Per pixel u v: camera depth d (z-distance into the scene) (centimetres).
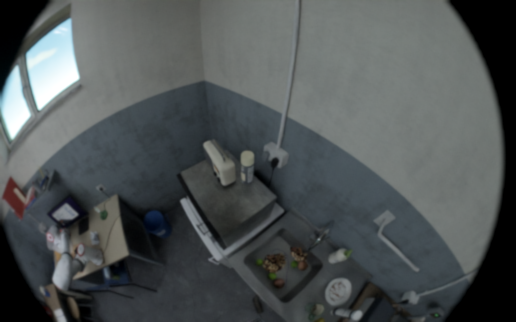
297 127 64.8
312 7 29.2
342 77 37.9
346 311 34.3
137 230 151.8
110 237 77.9
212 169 89.5
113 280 67.0
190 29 78.3
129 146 101.5
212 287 115.7
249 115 89.8
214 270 130.7
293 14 35.9
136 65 71.0
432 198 21.8
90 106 60.2
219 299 105.8
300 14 34.1
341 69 36.6
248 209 71.1
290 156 77.3
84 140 66.8
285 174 87.6
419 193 26.8
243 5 47.1
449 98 10.0
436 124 17.0
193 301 100.1
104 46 44.5
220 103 112.4
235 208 71.3
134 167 114.5
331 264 67.4
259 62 62.6
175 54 85.5
